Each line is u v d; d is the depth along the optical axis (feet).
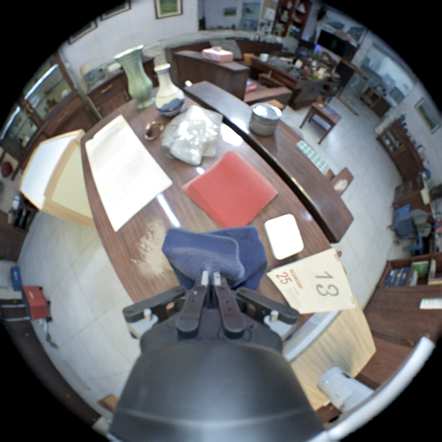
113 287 3.137
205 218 0.984
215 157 1.093
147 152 1.079
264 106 1.074
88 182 1.004
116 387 2.098
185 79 2.800
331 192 1.168
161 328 0.229
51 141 1.548
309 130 4.704
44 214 3.347
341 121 5.291
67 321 2.557
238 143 1.137
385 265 3.643
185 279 0.854
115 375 2.311
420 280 1.672
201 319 0.274
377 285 3.346
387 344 1.236
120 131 1.139
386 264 3.635
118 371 2.399
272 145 1.235
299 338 3.074
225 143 1.130
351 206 4.048
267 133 1.211
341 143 4.764
